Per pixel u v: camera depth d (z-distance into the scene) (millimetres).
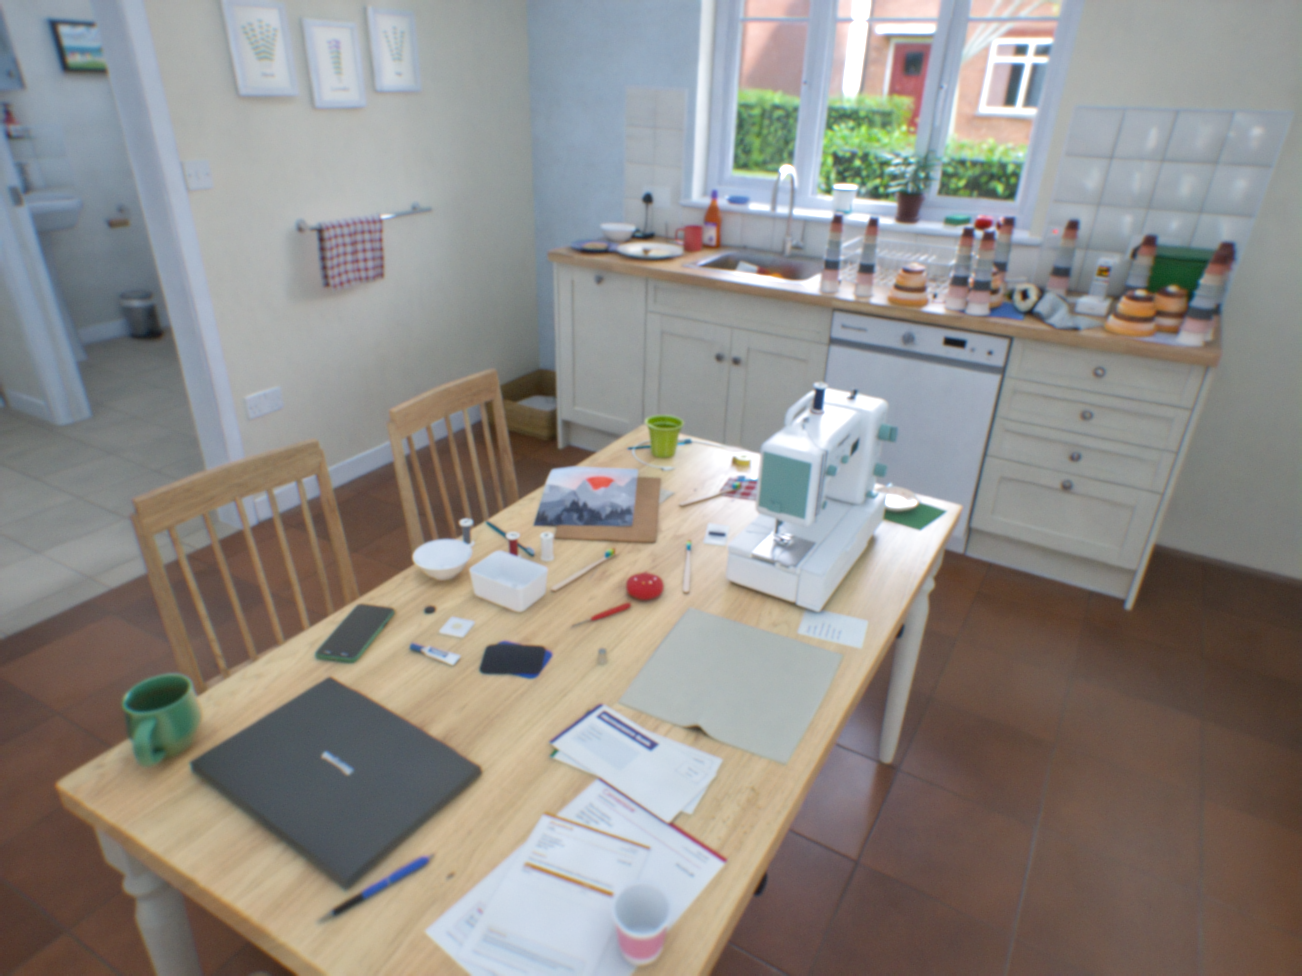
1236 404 3025
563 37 3792
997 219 3299
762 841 1084
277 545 3121
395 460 2038
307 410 3339
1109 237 3020
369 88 3222
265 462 1764
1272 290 2856
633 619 1501
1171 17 2729
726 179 3811
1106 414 2730
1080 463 2825
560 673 1364
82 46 4690
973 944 1794
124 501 3385
